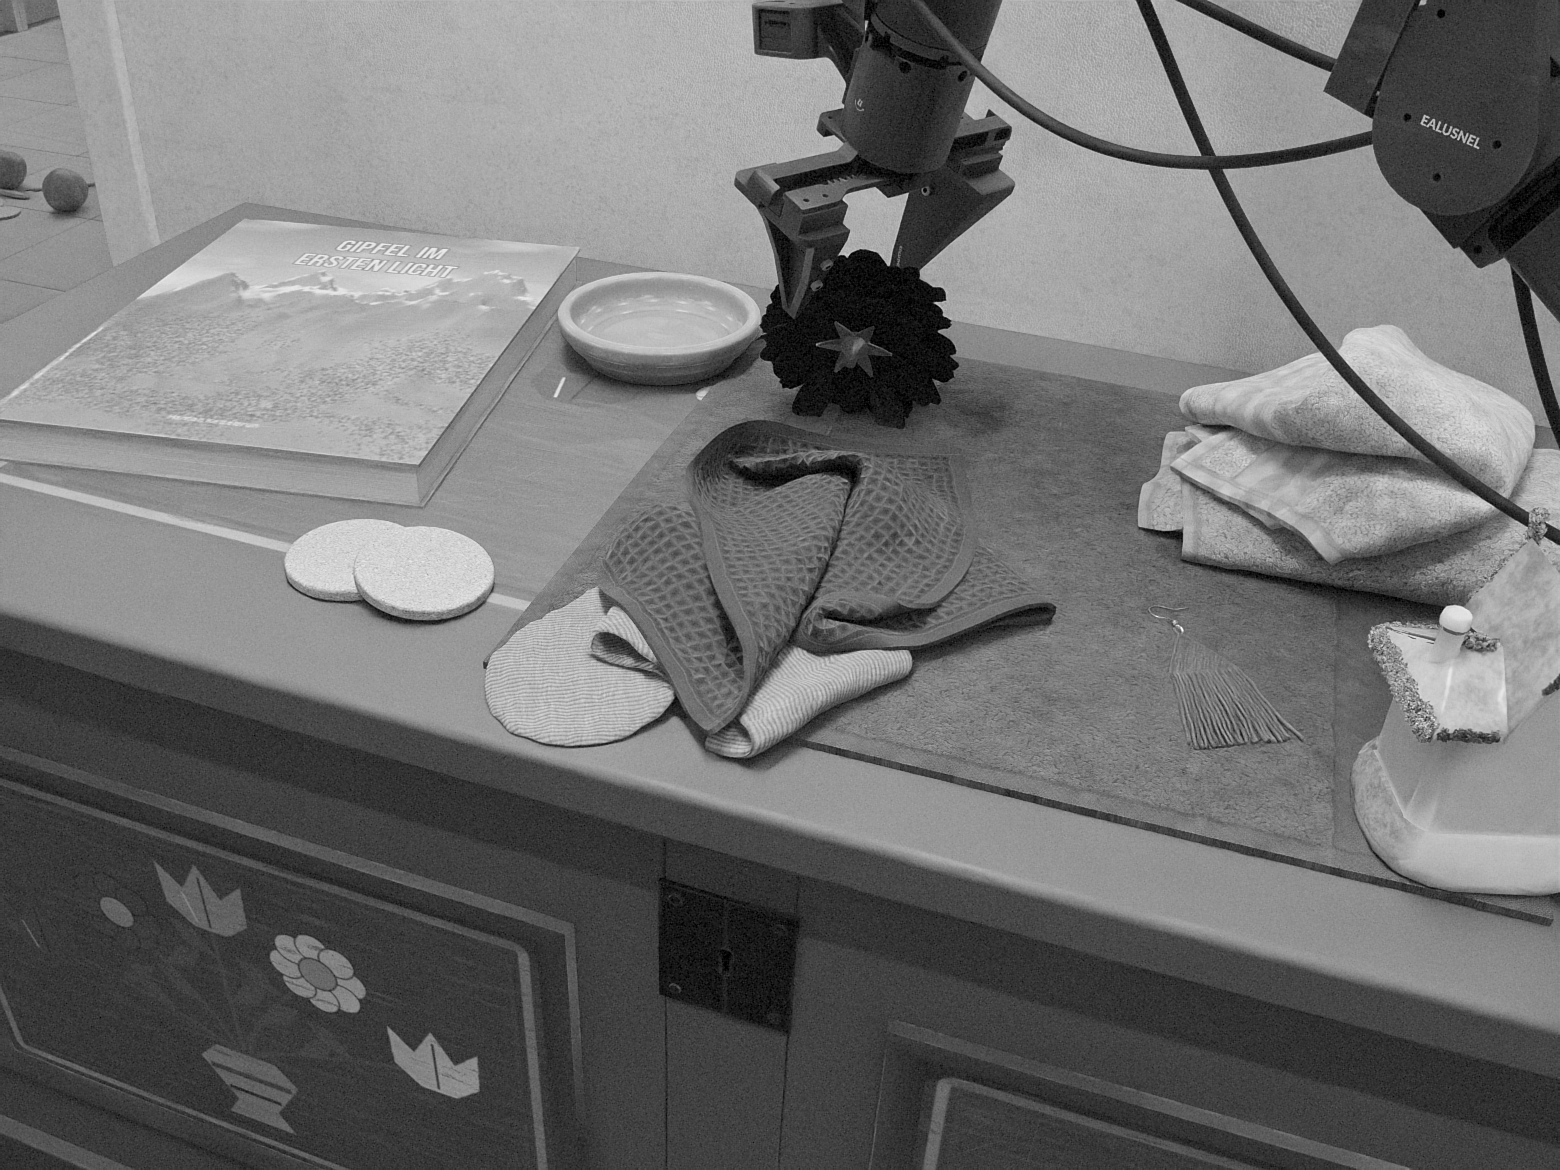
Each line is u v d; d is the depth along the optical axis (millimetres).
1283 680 628
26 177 2917
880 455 778
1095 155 942
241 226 981
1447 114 466
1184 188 934
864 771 574
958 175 749
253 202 1188
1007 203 978
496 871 654
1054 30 909
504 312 872
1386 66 475
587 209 1088
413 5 1047
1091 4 893
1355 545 661
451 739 587
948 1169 658
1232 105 897
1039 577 689
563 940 654
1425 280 912
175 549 688
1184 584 689
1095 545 716
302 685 606
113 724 695
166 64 1145
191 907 756
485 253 952
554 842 629
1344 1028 535
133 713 684
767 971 624
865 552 663
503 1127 767
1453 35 455
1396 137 481
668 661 597
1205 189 929
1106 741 588
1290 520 672
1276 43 580
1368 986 495
